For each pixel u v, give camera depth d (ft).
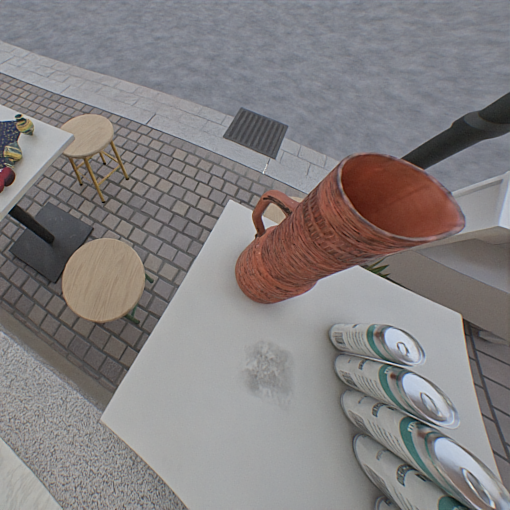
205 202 4.903
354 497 1.252
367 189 0.912
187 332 1.613
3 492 1.574
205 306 1.696
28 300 3.968
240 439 1.324
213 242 1.928
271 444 1.316
